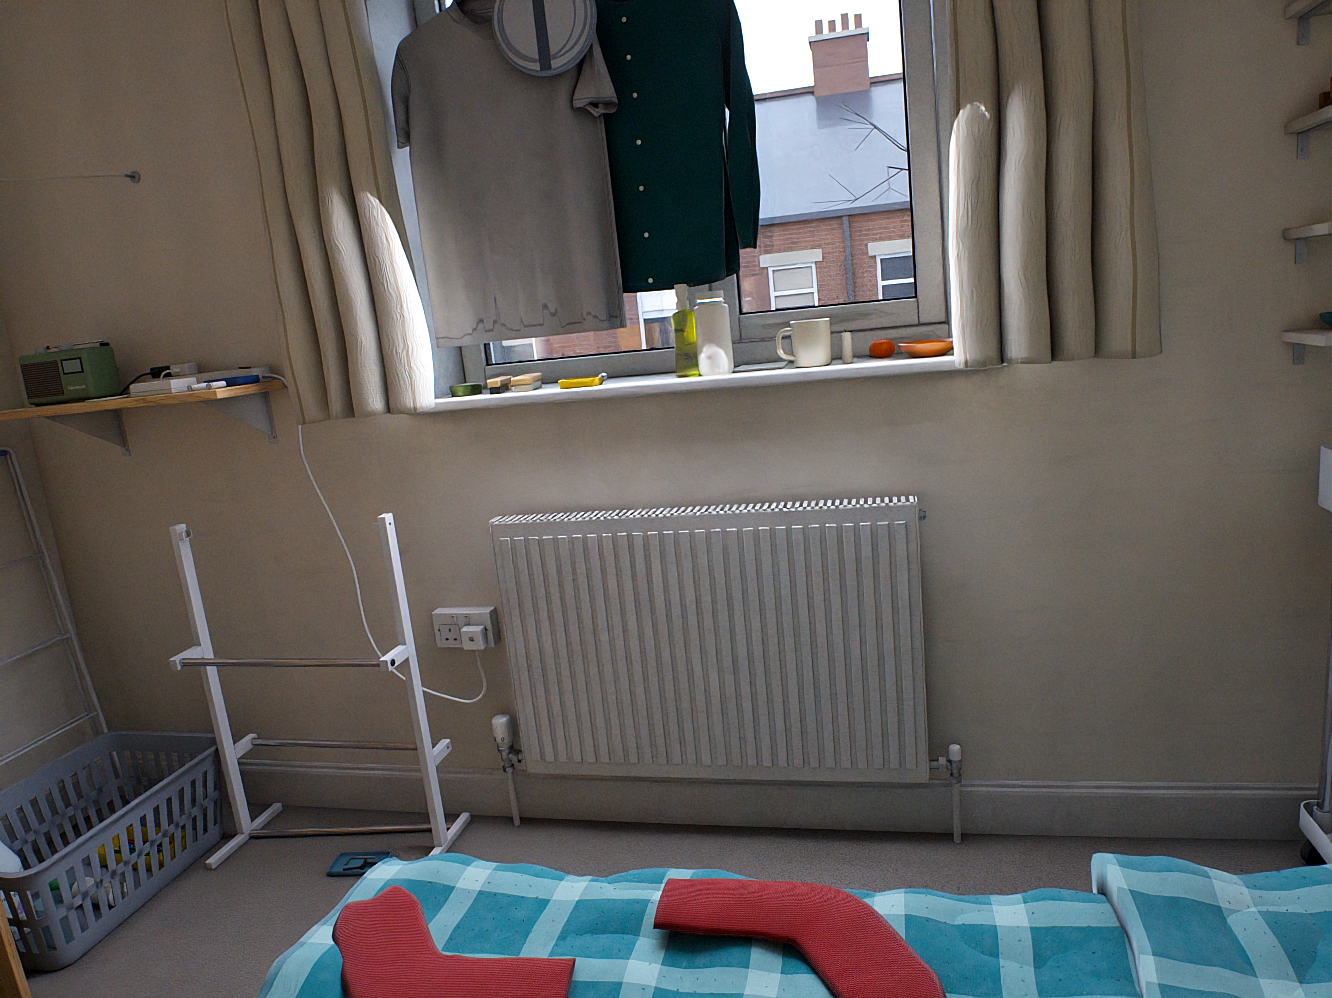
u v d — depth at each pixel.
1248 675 1.684
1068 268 1.471
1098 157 1.449
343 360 1.828
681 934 0.834
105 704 2.358
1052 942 0.770
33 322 2.146
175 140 1.953
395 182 1.774
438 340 1.938
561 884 0.925
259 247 1.962
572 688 1.938
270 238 1.790
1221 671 1.694
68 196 2.047
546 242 1.843
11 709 2.128
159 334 2.069
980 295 1.513
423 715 1.933
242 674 2.227
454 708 2.104
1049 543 1.716
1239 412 1.591
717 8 1.714
